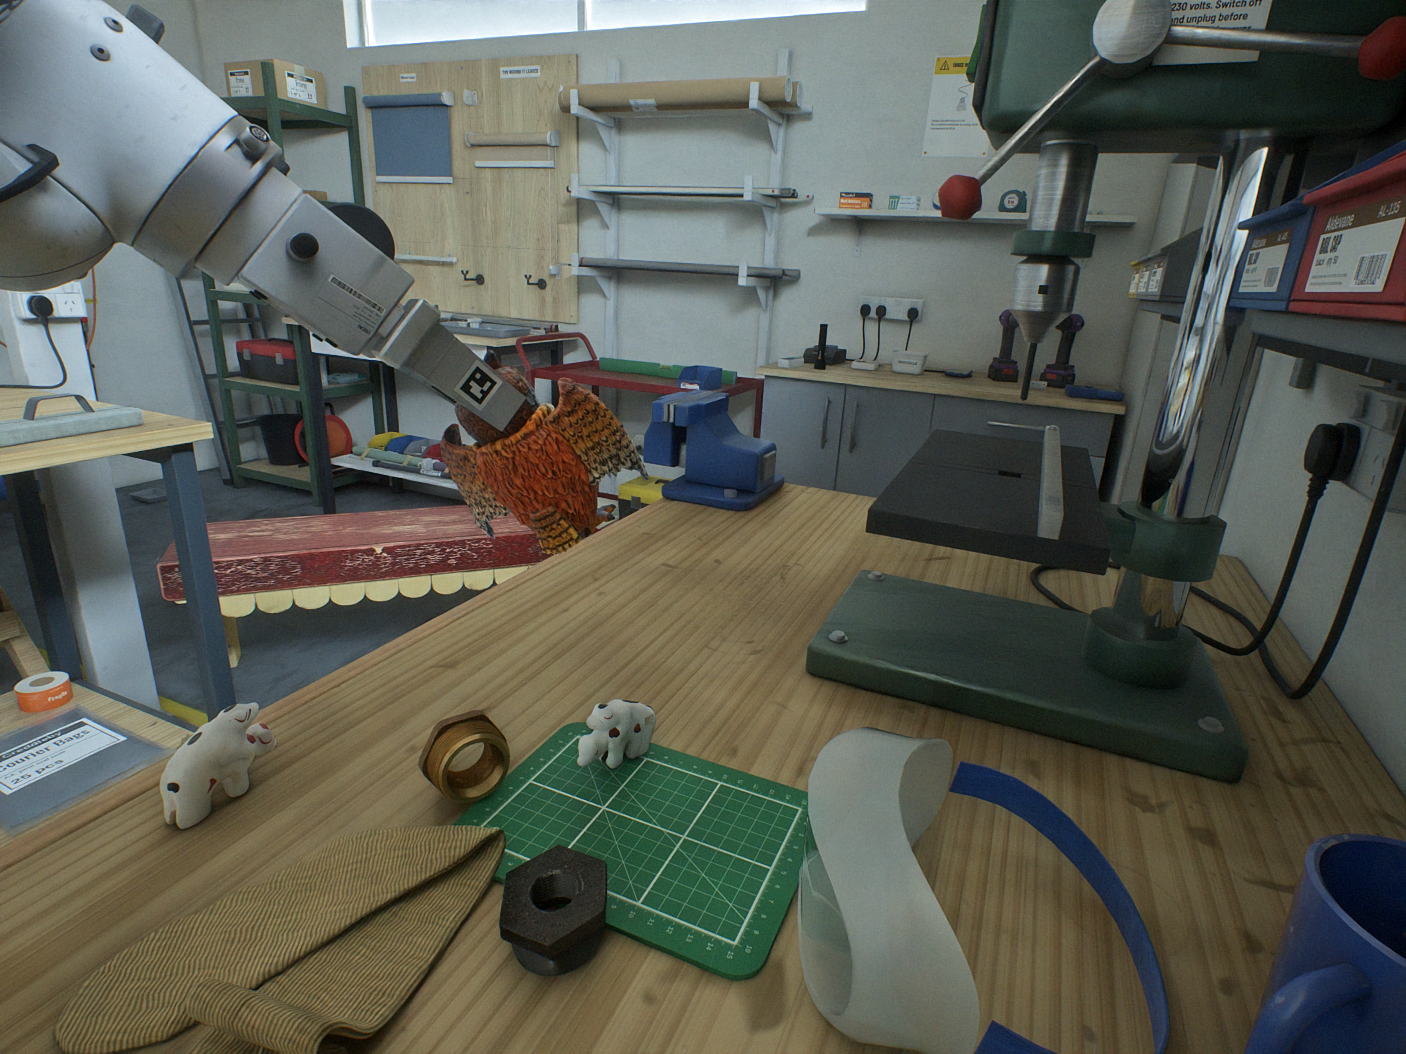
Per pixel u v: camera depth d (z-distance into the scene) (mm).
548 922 315
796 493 1057
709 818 415
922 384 2278
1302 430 776
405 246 3524
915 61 2507
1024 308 511
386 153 3408
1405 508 498
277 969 311
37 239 283
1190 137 449
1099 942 354
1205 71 415
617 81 2901
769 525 916
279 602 1999
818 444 2480
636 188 2788
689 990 319
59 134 283
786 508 986
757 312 2956
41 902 343
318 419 3367
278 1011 268
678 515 933
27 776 1376
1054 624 624
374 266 349
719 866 382
